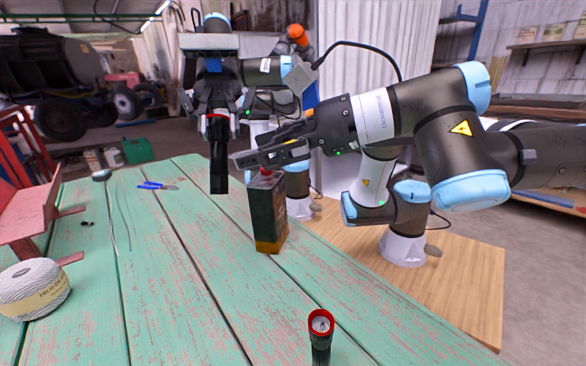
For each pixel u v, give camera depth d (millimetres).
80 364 409
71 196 1021
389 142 426
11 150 2165
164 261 627
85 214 875
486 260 641
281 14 4210
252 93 422
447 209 242
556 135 231
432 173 247
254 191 553
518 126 277
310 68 299
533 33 1873
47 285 487
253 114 769
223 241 688
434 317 449
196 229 749
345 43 288
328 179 2310
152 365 401
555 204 1778
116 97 7540
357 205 564
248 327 452
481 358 383
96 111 6609
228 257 627
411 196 580
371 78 1672
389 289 510
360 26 1467
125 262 632
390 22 1627
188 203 906
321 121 290
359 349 406
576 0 1763
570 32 1828
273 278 555
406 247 622
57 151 4412
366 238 751
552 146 225
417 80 271
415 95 265
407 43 1784
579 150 224
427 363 381
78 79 5299
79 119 5308
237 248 657
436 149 244
